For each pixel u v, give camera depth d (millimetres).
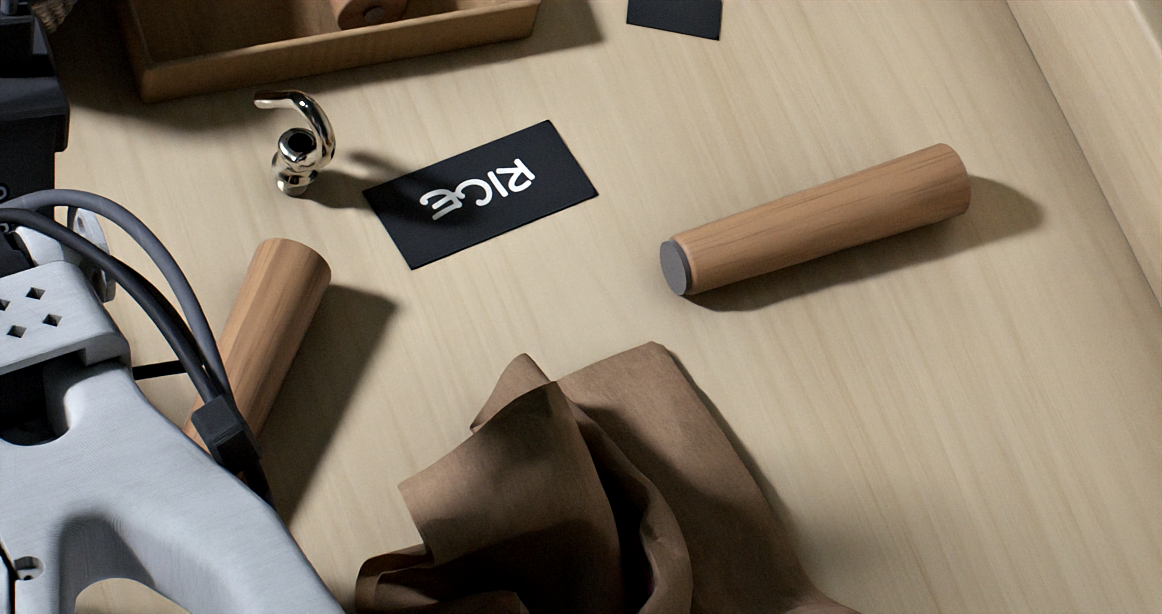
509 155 996
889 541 946
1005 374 993
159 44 984
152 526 622
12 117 739
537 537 875
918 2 1076
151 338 926
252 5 1002
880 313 995
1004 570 950
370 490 914
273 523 623
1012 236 1026
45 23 940
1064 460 979
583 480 867
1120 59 1017
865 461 961
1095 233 1035
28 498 623
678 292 975
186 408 915
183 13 994
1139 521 972
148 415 646
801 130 1031
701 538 924
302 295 922
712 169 1013
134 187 955
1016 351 999
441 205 978
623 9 1043
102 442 638
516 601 853
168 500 626
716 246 970
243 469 640
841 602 930
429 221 974
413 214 974
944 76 1059
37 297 665
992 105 1057
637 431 938
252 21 998
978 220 1027
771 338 980
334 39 983
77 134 962
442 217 976
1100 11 1024
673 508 926
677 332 972
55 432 666
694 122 1022
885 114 1043
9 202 696
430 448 927
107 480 629
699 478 931
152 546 625
